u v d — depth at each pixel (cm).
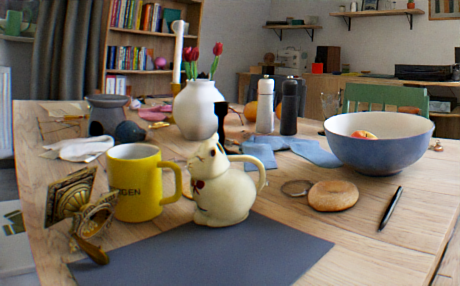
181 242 25.1
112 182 25.8
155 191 29.6
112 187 25.7
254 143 66.4
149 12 192.4
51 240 15.6
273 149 63.9
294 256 27.2
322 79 244.2
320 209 38.5
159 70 196.7
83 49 140.4
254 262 24.9
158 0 217.9
